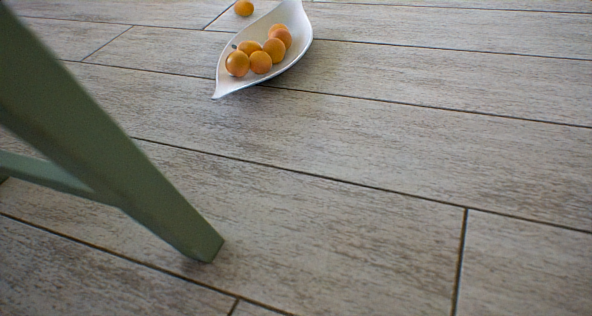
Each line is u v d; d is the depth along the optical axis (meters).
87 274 0.395
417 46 0.661
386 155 0.473
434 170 0.446
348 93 0.580
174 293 0.368
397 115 0.528
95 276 0.392
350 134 0.510
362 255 0.375
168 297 0.366
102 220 0.448
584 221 0.375
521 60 0.592
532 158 0.443
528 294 0.329
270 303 0.350
